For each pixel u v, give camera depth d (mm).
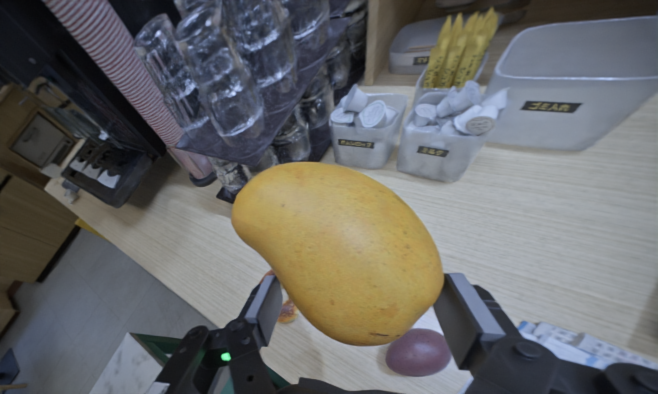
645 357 232
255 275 444
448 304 90
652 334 235
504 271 298
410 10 466
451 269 322
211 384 97
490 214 325
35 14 338
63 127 1969
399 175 396
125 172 553
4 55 333
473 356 74
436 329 306
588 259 271
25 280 2266
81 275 2183
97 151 658
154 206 648
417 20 494
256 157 335
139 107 418
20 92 1711
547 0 395
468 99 284
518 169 330
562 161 312
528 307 278
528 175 322
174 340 613
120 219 695
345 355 338
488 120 264
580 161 305
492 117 260
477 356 72
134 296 1798
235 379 69
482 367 60
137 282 1838
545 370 56
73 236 2467
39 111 1843
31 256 2220
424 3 502
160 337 578
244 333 91
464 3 438
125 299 1827
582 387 55
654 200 266
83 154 692
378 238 80
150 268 569
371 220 81
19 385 1912
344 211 84
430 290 84
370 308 85
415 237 83
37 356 2036
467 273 313
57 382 1821
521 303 282
